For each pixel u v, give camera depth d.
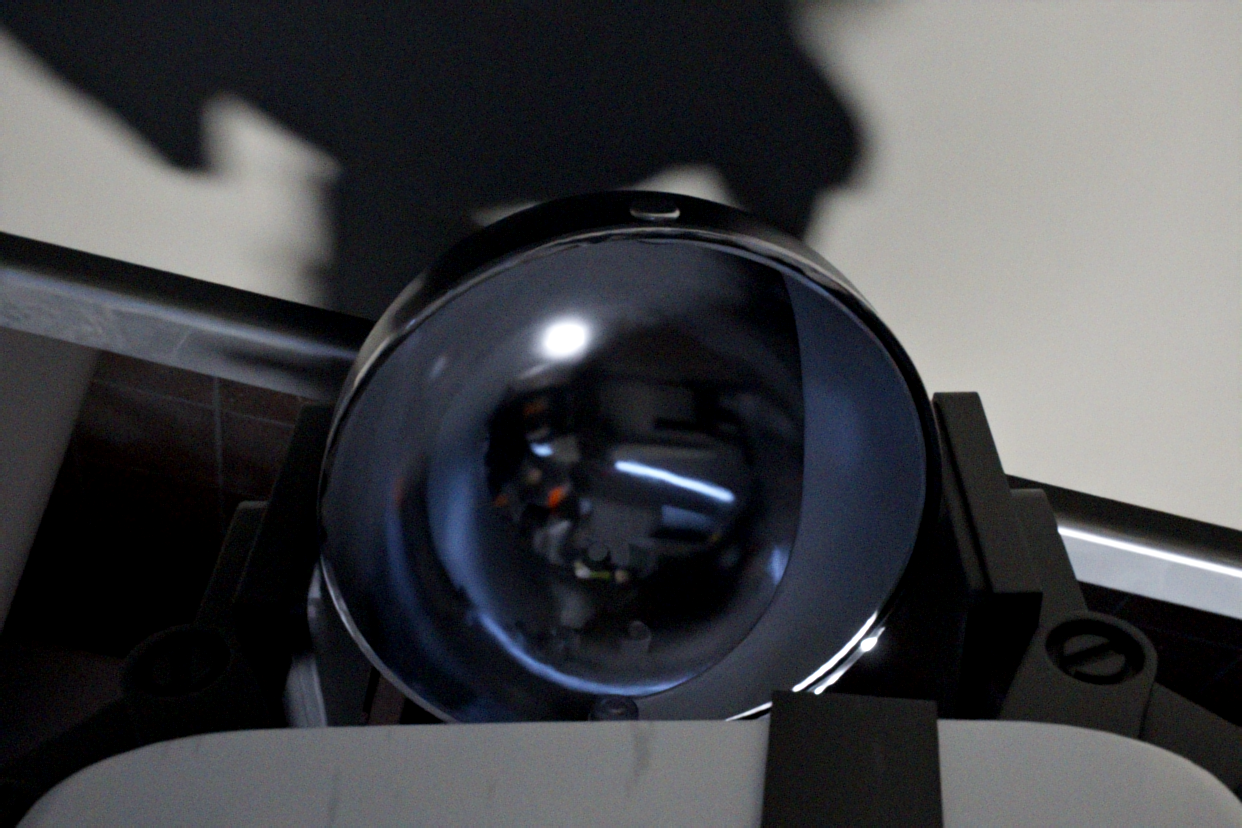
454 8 0.192
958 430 0.179
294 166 0.220
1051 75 0.187
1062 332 0.224
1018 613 0.156
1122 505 0.264
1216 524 0.265
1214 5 0.175
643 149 0.207
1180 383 0.230
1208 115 0.188
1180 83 0.185
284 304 0.252
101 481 2.154
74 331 0.255
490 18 0.192
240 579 0.159
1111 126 0.192
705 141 0.204
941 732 0.122
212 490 2.129
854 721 0.122
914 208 0.208
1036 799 0.117
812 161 0.204
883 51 0.188
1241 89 0.184
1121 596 2.000
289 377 0.256
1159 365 0.227
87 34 0.205
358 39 0.199
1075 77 0.186
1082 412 0.239
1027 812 0.116
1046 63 0.185
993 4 0.180
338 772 0.120
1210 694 2.176
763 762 0.120
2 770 0.148
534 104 0.203
